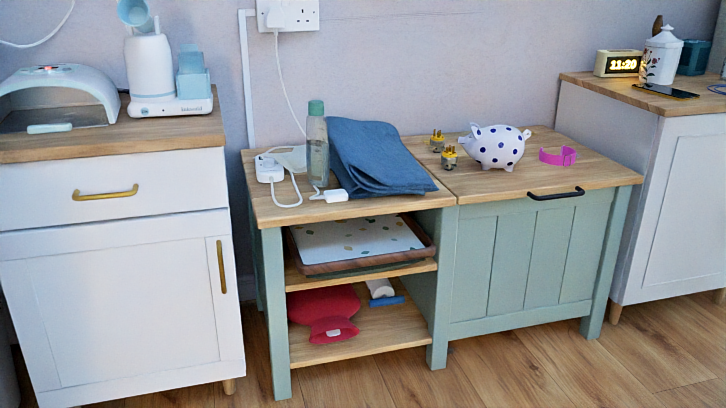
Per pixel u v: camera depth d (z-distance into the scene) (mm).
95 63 1276
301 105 1446
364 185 1130
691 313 1589
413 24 1441
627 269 1423
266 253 1116
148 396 1284
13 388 1221
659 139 1275
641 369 1376
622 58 1512
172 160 991
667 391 1307
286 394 1273
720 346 1456
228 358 1185
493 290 1333
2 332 1171
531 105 1632
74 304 1049
